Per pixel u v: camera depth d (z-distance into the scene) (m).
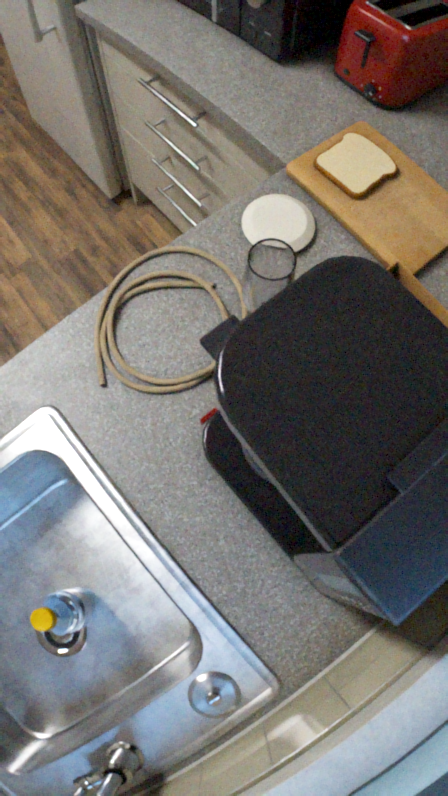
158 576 0.696
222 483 0.733
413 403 0.419
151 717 0.640
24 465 0.772
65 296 1.810
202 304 0.806
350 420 0.415
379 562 0.377
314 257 0.828
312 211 0.852
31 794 0.589
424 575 0.374
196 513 0.722
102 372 0.769
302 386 0.423
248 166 1.075
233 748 0.599
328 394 0.421
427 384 0.423
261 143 0.896
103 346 0.779
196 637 0.783
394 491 0.400
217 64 0.954
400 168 0.859
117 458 0.742
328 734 0.474
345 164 0.844
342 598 0.508
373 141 0.875
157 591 0.852
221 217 0.849
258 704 0.645
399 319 0.439
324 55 0.965
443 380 0.424
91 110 1.447
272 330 0.436
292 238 0.815
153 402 0.764
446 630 0.504
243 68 0.950
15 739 0.725
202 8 0.971
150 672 0.812
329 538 0.392
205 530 0.715
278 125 0.905
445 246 0.817
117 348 0.787
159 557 0.702
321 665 0.663
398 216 0.831
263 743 0.553
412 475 0.395
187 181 1.386
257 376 0.425
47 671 0.810
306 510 0.398
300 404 0.419
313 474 0.404
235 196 1.221
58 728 0.779
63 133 1.774
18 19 1.289
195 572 0.700
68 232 1.882
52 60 1.332
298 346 0.432
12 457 0.740
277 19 0.838
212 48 0.969
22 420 0.757
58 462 0.796
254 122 0.907
